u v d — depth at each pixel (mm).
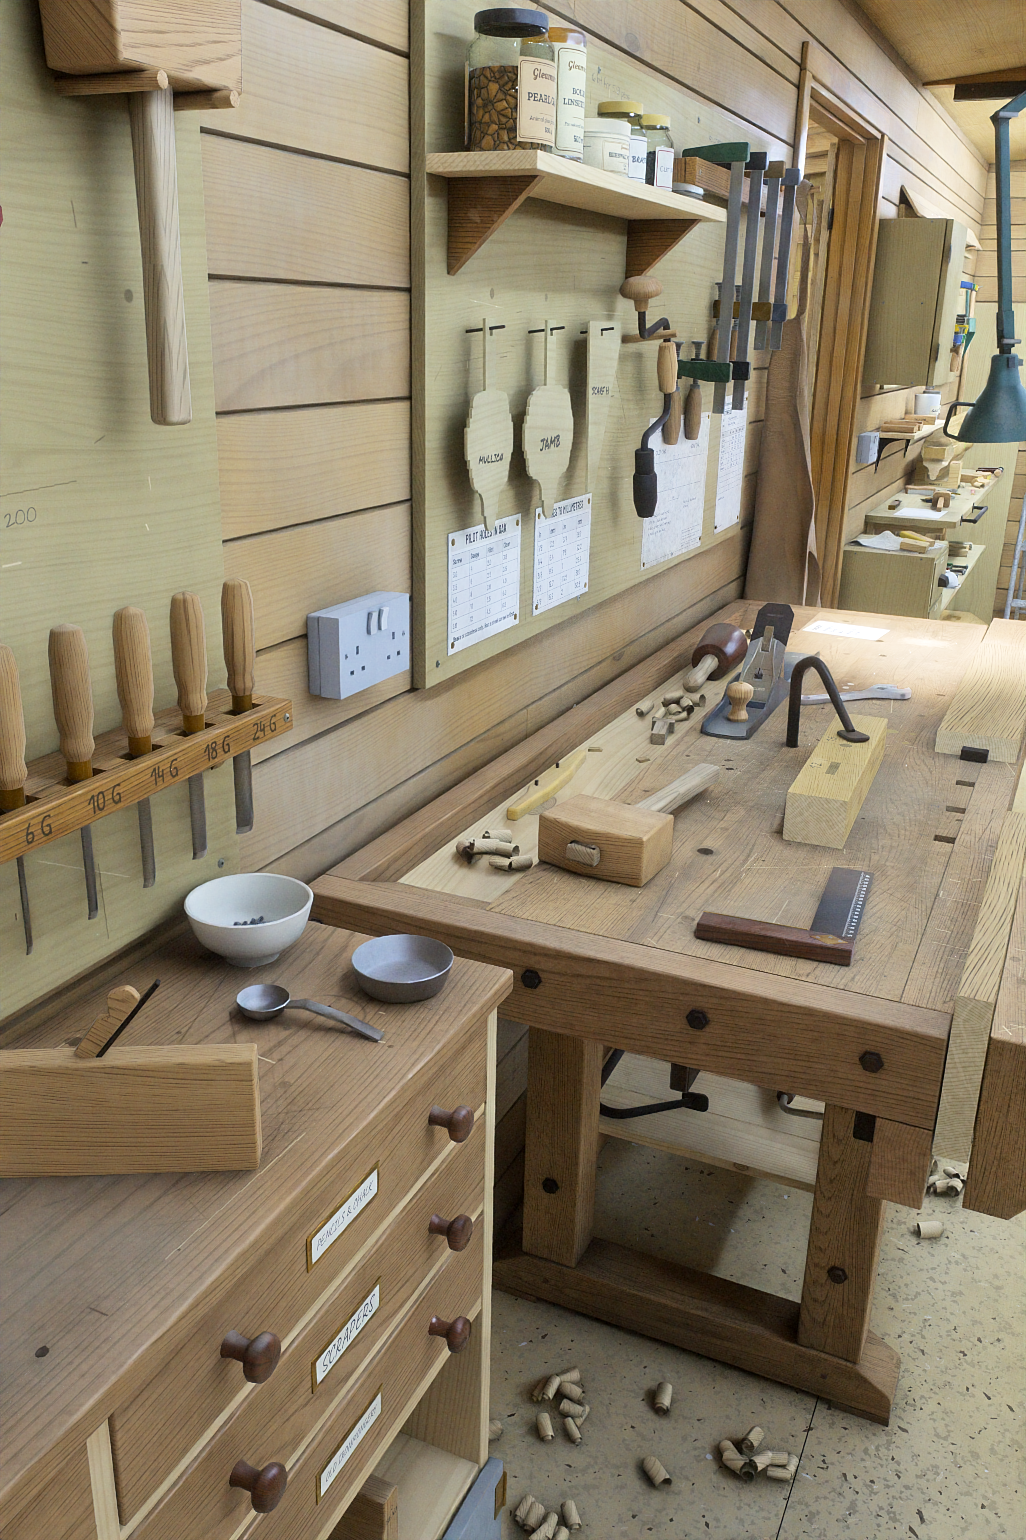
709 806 1601
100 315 955
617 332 1835
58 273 912
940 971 1200
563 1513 1622
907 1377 1864
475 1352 1269
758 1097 2018
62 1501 687
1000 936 1182
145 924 1119
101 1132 848
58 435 936
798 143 2736
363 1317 994
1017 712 1907
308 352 1239
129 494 1014
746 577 2912
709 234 2251
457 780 1704
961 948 1246
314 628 1308
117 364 979
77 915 1037
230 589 1056
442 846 1554
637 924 1281
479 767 1763
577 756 1835
